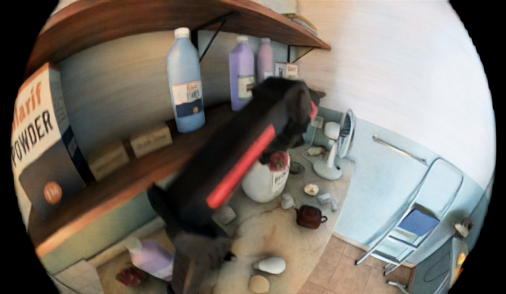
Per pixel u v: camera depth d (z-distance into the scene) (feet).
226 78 1.744
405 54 1.301
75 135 0.612
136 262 0.675
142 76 0.989
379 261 2.749
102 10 0.198
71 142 0.453
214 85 1.652
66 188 0.366
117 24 0.420
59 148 0.315
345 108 2.624
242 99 1.424
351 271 2.819
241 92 1.387
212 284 1.078
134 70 0.905
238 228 1.724
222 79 1.705
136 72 0.928
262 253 1.433
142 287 0.820
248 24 1.135
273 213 1.925
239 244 1.531
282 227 1.730
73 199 0.390
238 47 1.212
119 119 0.952
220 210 1.956
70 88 0.456
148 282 0.908
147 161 0.774
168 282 0.991
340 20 1.834
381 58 1.694
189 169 0.507
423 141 1.587
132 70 0.891
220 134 0.576
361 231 3.276
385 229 2.666
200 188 0.445
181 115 1.020
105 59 0.643
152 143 0.856
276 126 0.638
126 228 1.200
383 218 2.669
